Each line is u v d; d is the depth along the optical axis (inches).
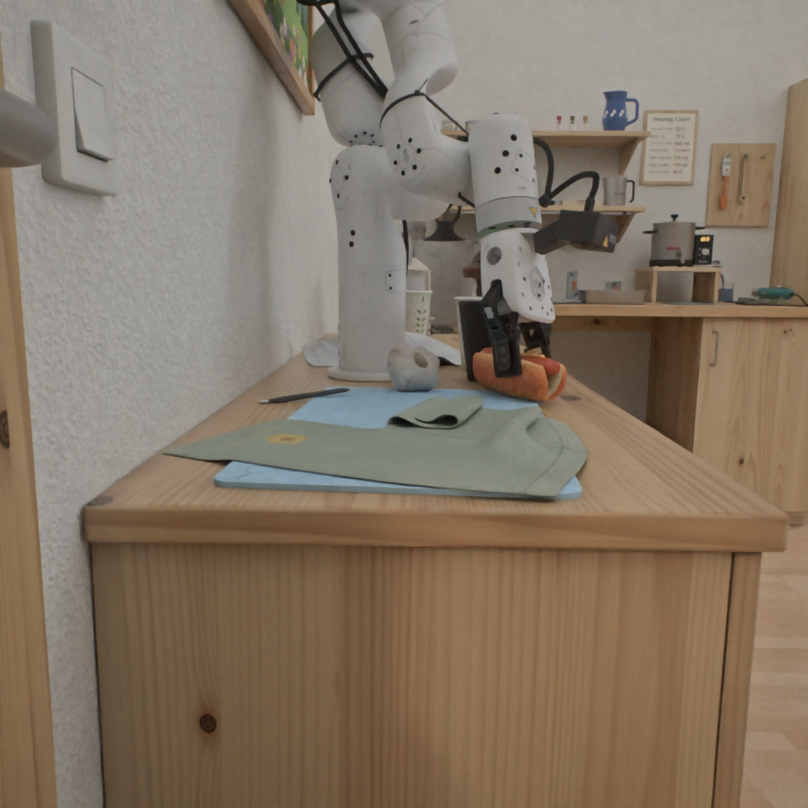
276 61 41.01
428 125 34.10
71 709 18.12
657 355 134.08
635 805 19.87
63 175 16.39
